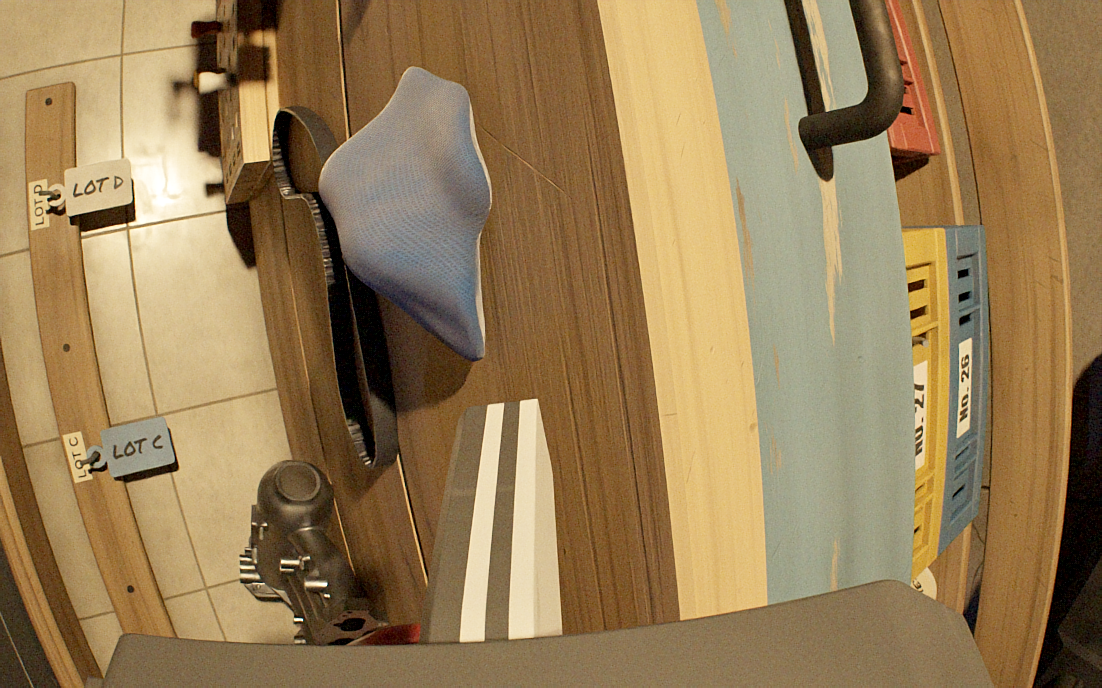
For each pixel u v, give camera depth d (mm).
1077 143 650
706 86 156
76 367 525
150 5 553
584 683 56
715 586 163
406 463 320
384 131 201
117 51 539
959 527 554
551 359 188
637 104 144
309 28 349
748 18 190
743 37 188
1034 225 497
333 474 489
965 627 64
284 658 60
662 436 154
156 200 586
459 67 200
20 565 429
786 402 201
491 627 75
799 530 209
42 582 449
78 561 537
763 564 174
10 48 460
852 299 222
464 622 76
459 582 82
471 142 184
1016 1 446
